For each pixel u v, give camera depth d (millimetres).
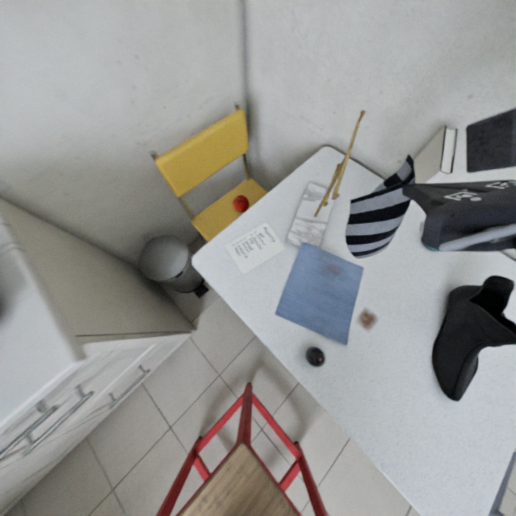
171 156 635
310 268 545
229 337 1167
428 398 431
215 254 567
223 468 481
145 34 517
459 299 471
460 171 519
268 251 567
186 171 705
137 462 960
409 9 405
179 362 1121
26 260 421
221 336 1170
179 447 979
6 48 390
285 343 476
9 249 417
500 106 403
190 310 1229
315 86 641
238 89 827
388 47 463
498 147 110
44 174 562
